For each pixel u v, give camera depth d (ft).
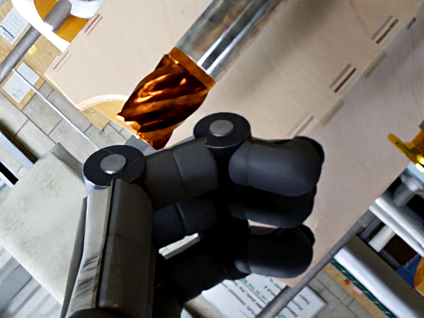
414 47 0.786
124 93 0.962
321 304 16.270
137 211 0.393
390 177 1.021
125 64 0.978
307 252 0.447
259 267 0.462
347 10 0.786
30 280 19.597
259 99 0.826
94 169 0.426
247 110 0.831
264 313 3.538
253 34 0.722
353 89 0.764
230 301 17.020
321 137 0.795
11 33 19.058
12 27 19.047
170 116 0.753
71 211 3.849
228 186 0.431
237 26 0.713
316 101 0.777
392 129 0.905
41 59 18.765
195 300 17.371
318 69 0.788
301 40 0.814
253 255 0.462
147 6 0.987
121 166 0.419
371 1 0.770
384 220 2.868
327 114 0.766
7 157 19.137
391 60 0.773
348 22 0.781
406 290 6.297
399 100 0.857
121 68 0.980
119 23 1.011
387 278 6.326
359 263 6.397
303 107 0.785
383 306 6.399
